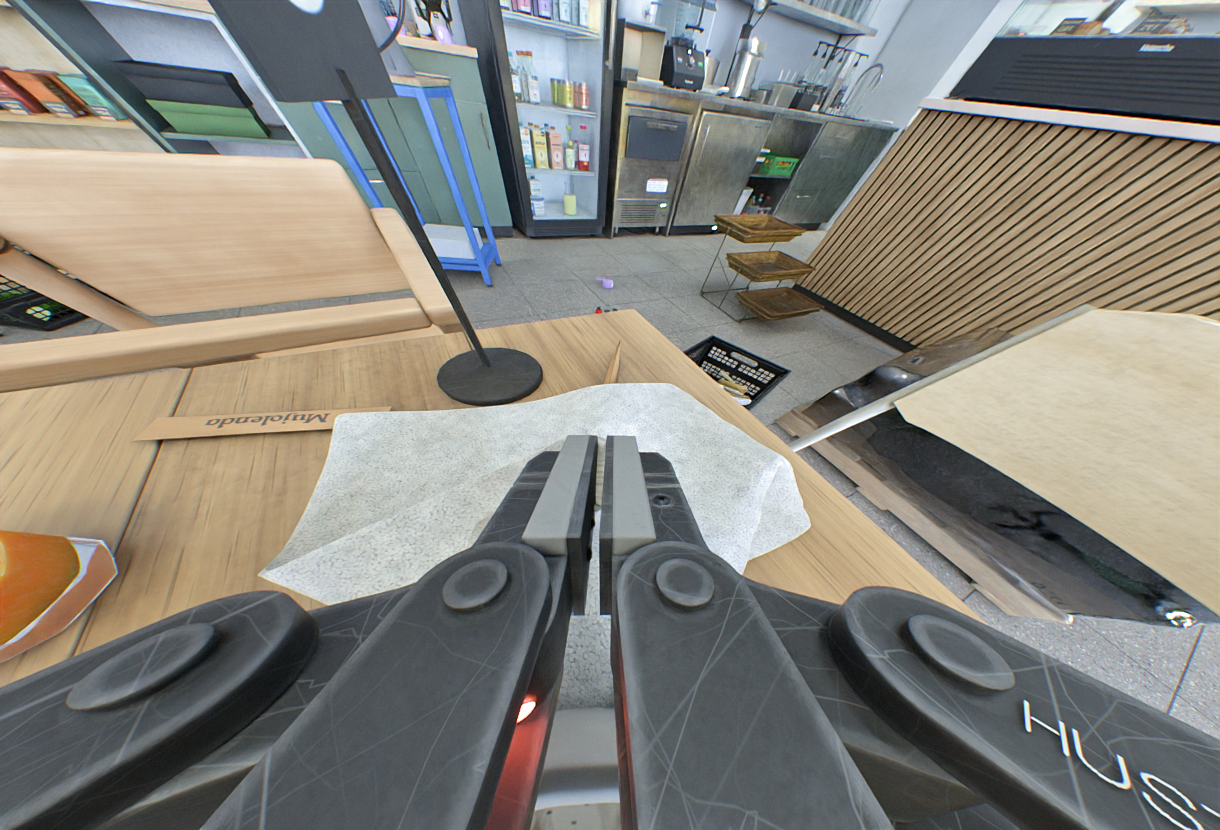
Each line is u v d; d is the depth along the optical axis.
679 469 0.135
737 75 1.792
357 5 0.066
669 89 1.565
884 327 1.571
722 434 0.144
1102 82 0.854
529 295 1.552
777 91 1.799
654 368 0.194
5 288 0.996
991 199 1.111
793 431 1.065
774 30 1.940
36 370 0.165
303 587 0.081
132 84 1.159
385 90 0.075
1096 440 0.224
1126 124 0.843
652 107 1.875
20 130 1.275
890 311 1.536
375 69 0.072
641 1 1.364
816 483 0.147
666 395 0.160
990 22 1.897
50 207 0.260
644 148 1.798
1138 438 0.210
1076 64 0.875
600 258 1.982
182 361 0.192
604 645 0.074
